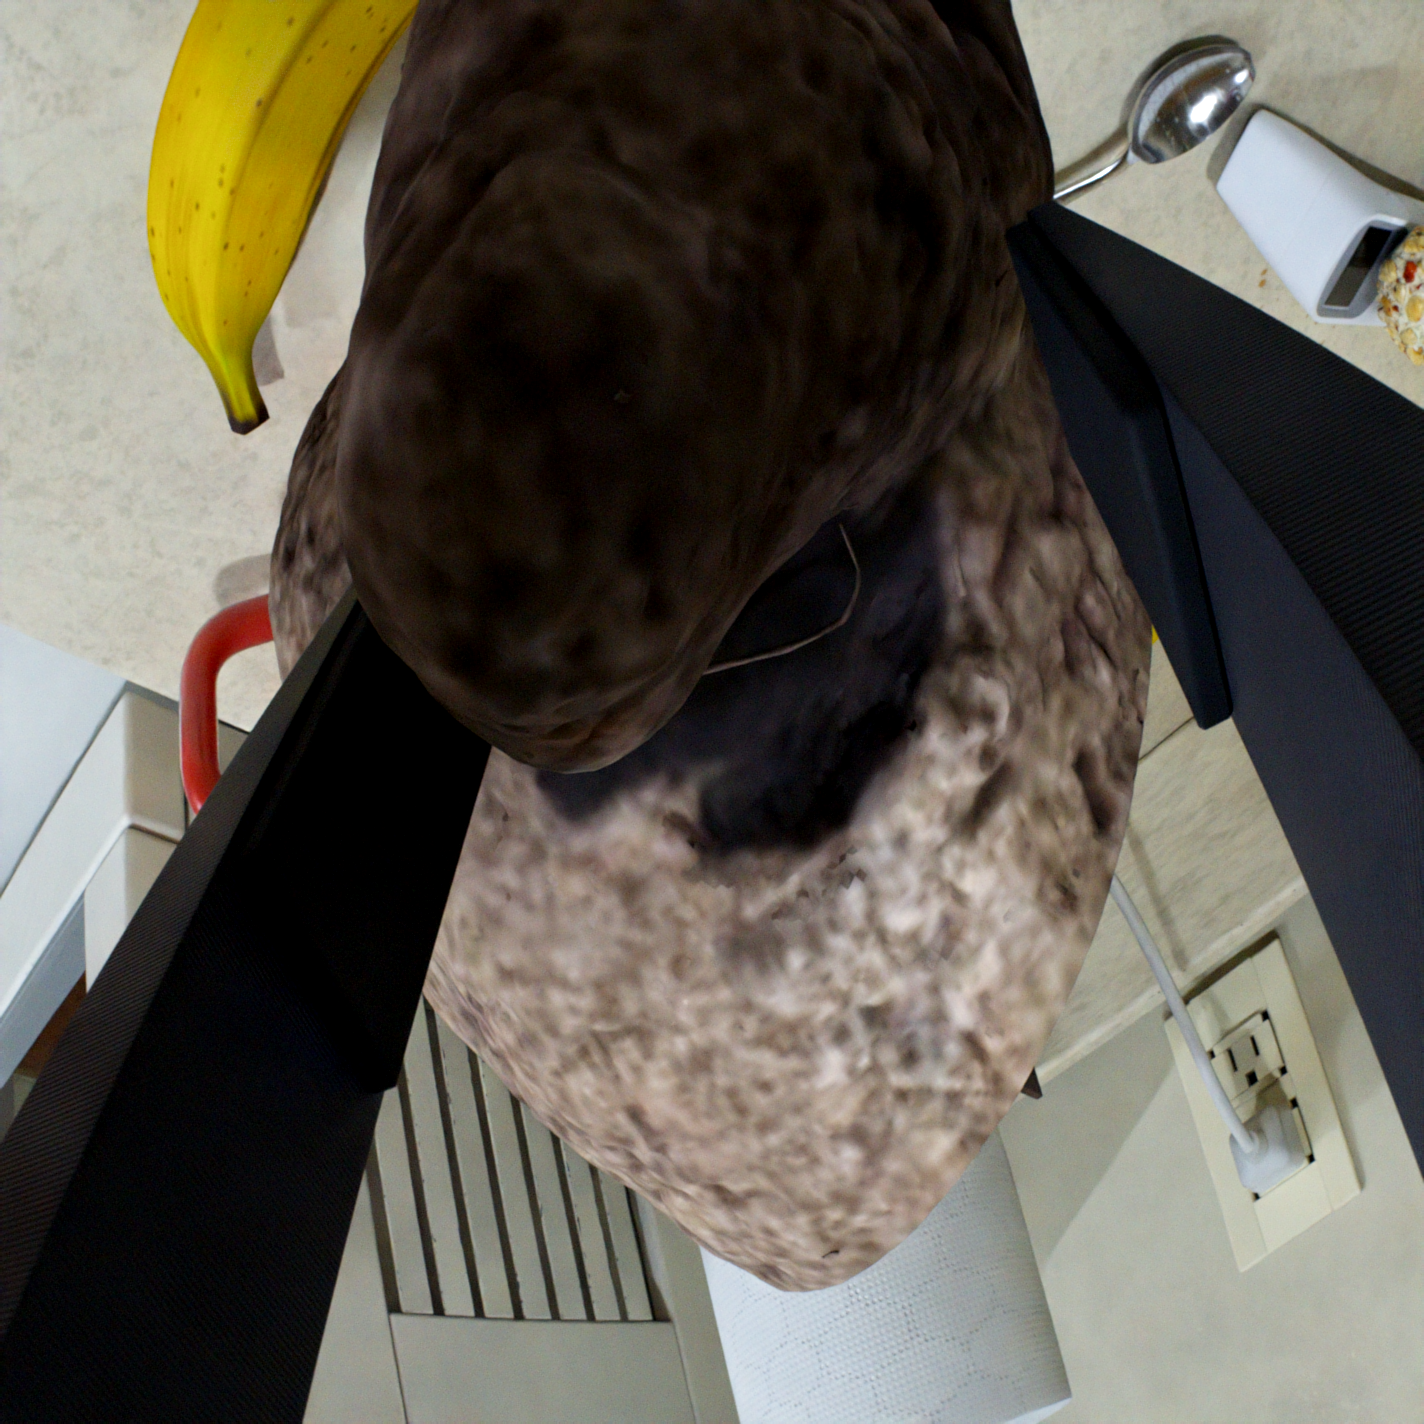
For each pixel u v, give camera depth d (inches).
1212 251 14.64
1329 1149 20.62
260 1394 2.10
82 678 17.85
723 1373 20.99
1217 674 2.29
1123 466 2.34
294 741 2.95
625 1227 20.87
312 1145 2.54
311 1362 2.28
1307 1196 20.69
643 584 2.31
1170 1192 22.76
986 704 3.87
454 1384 16.52
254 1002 2.50
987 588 3.88
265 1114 2.42
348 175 10.98
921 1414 13.76
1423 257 12.11
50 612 13.48
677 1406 19.73
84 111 9.46
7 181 9.60
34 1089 2.17
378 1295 16.25
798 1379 14.53
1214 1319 21.47
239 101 8.59
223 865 2.54
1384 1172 19.95
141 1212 1.97
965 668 3.85
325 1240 2.47
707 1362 20.81
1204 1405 21.11
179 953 2.31
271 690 15.69
